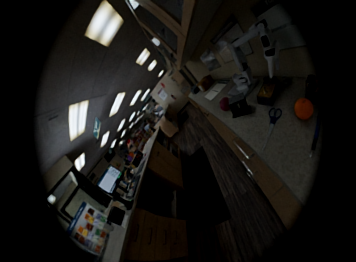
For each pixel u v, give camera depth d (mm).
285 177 72
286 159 87
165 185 1142
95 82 1132
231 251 237
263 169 214
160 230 475
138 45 1600
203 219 664
